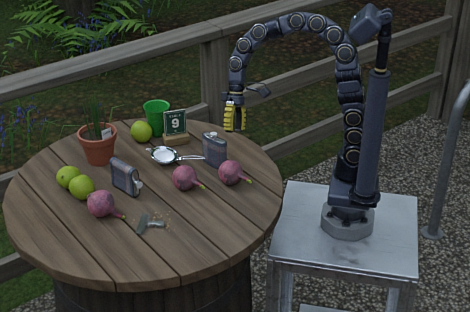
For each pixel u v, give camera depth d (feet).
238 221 5.639
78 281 5.079
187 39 8.256
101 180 6.170
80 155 6.546
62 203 5.859
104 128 6.194
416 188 11.219
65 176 5.905
